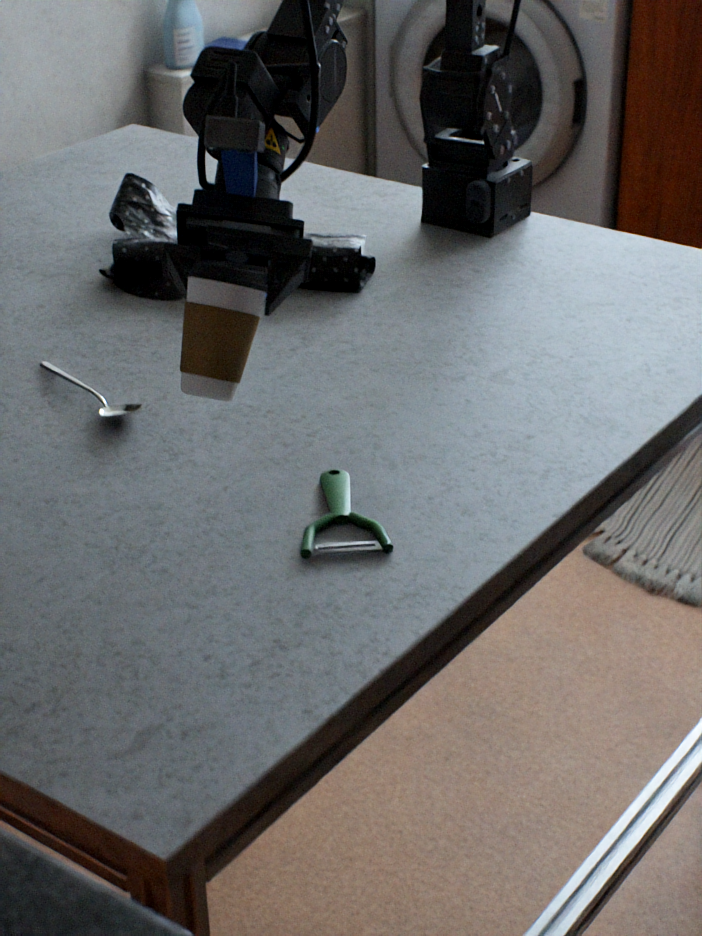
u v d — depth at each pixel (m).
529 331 1.510
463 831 1.967
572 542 1.263
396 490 1.244
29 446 1.319
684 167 3.226
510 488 1.244
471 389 1.401
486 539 1.178
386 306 1.569
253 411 1.370
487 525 1.195
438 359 1.458
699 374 1.421
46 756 0.964
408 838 1.957
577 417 1.350
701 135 3.175
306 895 1.874
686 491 2.693
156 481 1.263
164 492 1.247
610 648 2.303
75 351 1.486
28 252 1.715
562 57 3.199
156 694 1.017
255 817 0.979
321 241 1.610
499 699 2.201
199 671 1.038
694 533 2.572
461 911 1.847
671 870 1.902
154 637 1.073
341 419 1.354
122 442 1.323
